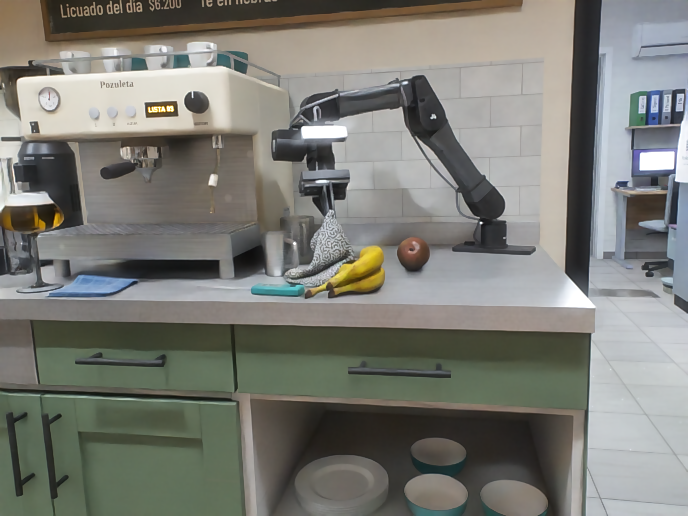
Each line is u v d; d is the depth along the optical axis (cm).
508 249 136.2
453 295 98.4
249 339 102.2
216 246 114.3
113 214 138.1
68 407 111.8
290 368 101.7
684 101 537.2
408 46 147.6
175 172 133.3
